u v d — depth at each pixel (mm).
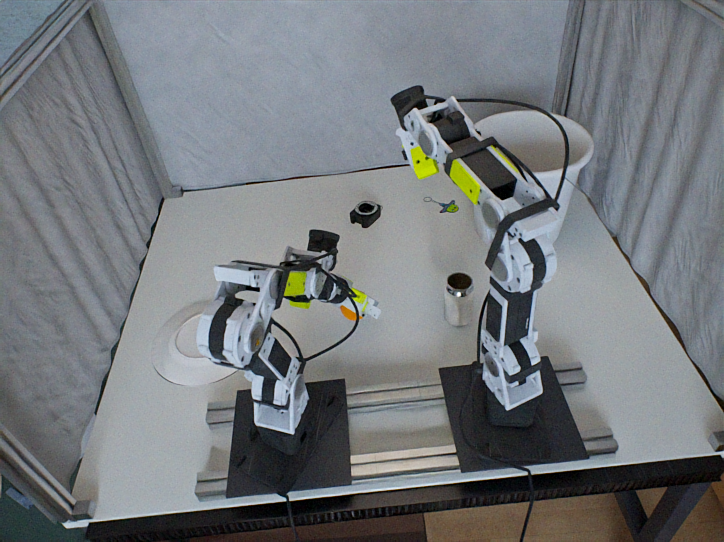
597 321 1263
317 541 1663
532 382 1009
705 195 1067
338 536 1667
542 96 1680
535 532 1628
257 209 1708
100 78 1440
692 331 1156
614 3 1319
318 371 1236
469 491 1010
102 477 1098
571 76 1622
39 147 1115
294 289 903
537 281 817
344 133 1715
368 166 1809
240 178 1812
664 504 1239
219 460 1100
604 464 1020
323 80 1597
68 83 1265
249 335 766
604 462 1022
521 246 797
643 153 1271
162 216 1729
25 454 909
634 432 1060
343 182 1770
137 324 1397
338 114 1670
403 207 1644
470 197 836
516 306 887
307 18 1482
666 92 1151
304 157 1772
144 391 1242
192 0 1438
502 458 993
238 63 1554
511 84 1644
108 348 1328
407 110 944
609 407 1103
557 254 1436
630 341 1214
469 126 892
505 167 833
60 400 1102
